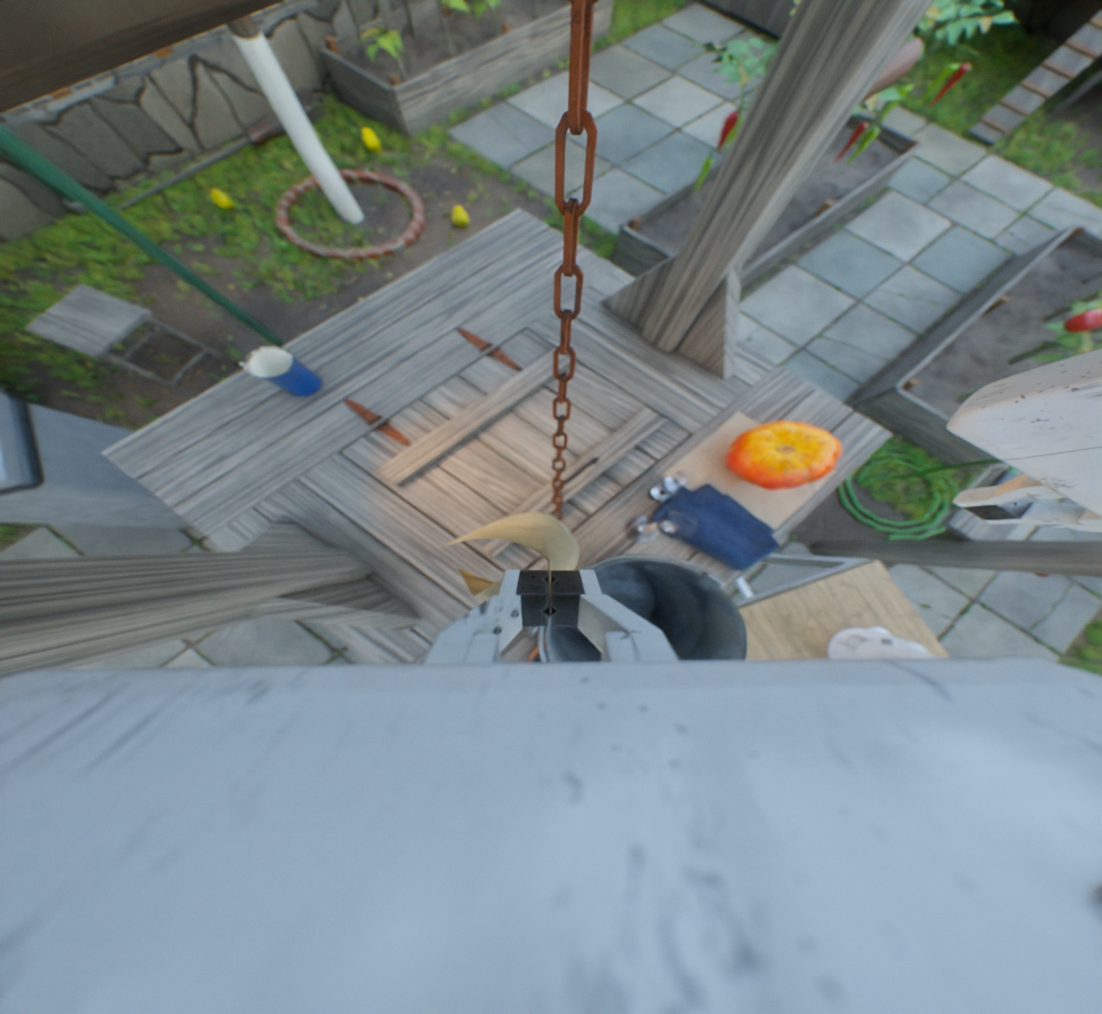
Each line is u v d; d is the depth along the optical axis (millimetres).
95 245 1574
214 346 1498
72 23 65
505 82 1876
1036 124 1989
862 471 1494
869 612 662
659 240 1545
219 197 1587
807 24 265
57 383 1431
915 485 1482
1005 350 1509
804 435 525
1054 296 1582
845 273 1731
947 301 1722
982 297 1607
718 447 640
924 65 2074
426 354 657
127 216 1593
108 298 1131
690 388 667
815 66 280
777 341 1626
